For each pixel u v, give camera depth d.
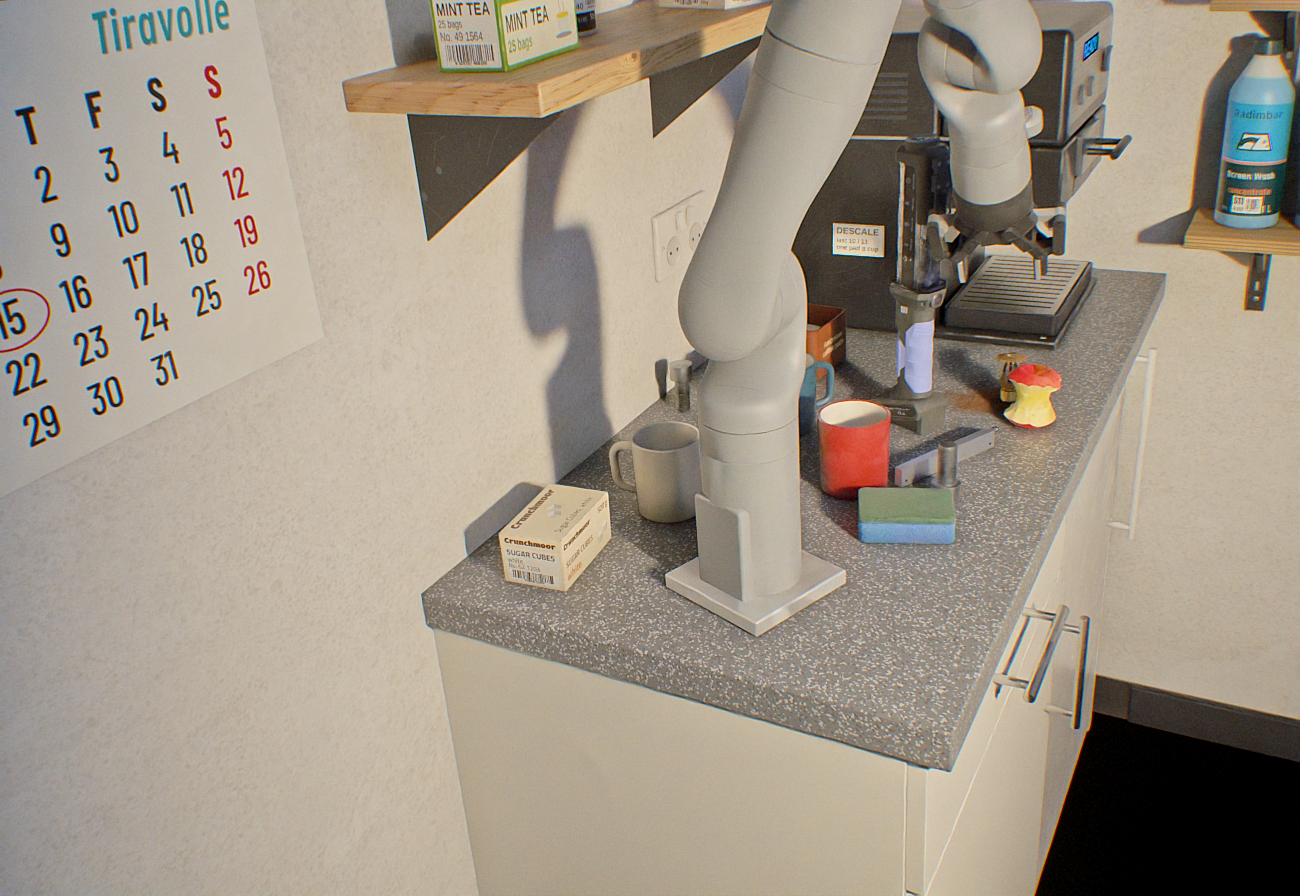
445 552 1.232
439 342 1.172
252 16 0.913
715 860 1.166
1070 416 1.455
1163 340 1.978
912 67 1.579
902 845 1.039
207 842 1.001
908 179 1.337
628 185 1.453
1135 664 2.247
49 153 0.783
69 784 0.872
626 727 1.151
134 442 0.878
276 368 0.989
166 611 0.927
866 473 1.287
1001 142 1.116
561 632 1.126
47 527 0.825
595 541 1.235
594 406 1.459
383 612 1.159
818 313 1.676
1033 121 1.195
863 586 1.152
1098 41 1.621
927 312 1.389
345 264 1.042
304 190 0.988
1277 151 1.685
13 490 0.796
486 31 0.969
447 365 1.189
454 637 1.222
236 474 0.968
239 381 0.956
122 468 0.872
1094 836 2.038
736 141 0.935
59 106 0.784
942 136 1.600
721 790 1.122
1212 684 2.188
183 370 0.904
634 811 1.196
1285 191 1.800
